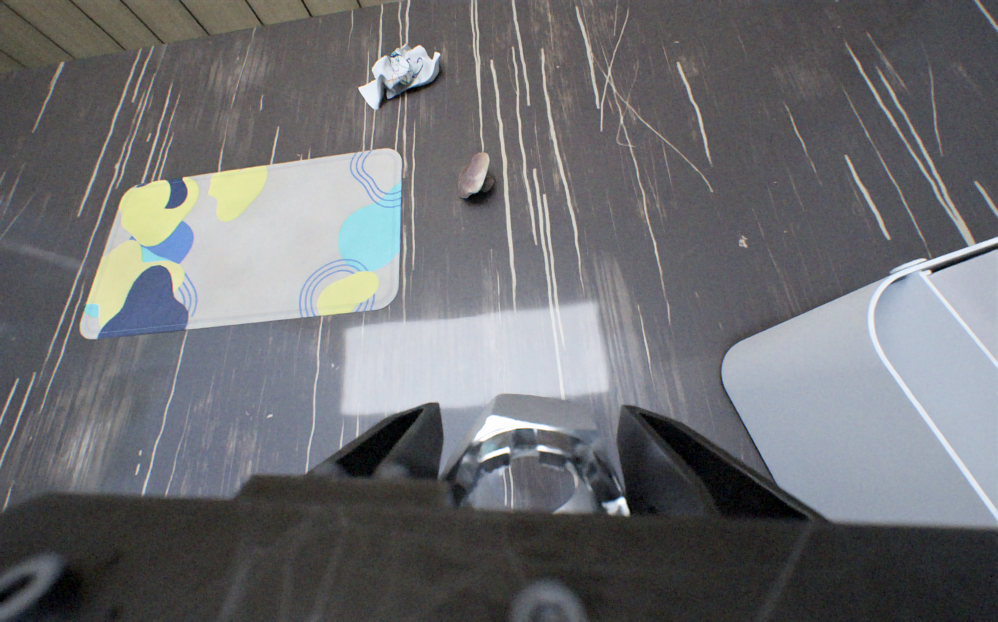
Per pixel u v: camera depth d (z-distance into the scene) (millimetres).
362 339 381
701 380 329
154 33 684
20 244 484
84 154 528
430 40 522
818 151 391
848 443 204
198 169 491
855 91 411
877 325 209
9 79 613
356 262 411
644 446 78
